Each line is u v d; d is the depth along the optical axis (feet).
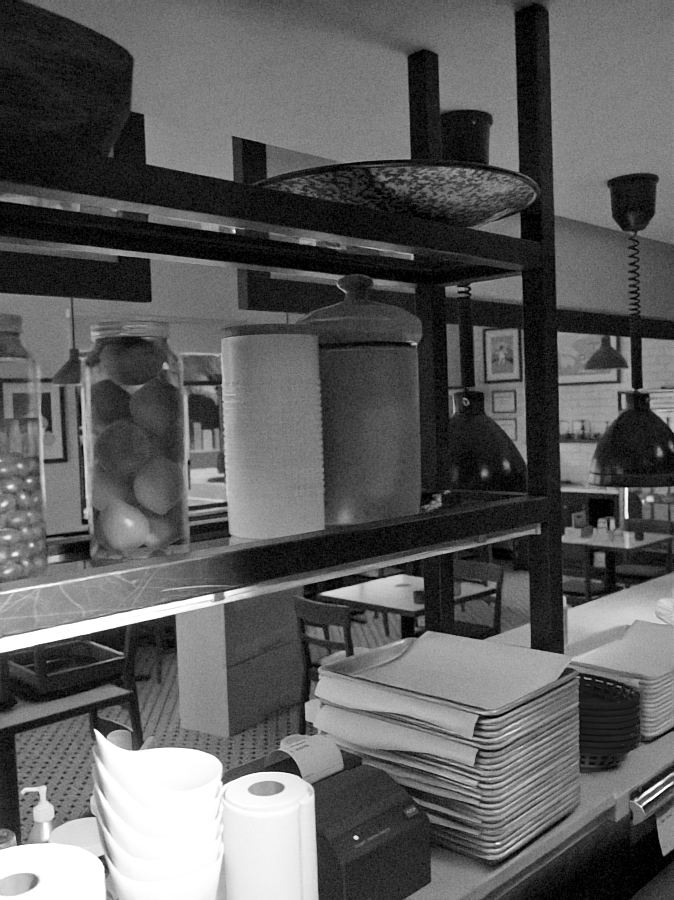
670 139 6.810
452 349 31.935
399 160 3.508
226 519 4.015
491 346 32.294
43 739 15.846
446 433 5.088
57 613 2.622
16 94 2.563
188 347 23.724
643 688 5.198
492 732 3.753
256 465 3.582
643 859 5.620
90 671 10.813
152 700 17.845
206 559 3.006
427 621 5.148
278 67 5.128
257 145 6.753
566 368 30.157
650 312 11.472
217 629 15.624
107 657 11.523
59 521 21.203
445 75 5.342
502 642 7.596
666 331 11.749
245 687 16.060
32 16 2.573
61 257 5.624
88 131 2.804
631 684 5.216
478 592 15.599
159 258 3.817
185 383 23.996
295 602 14.853
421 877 3.669
